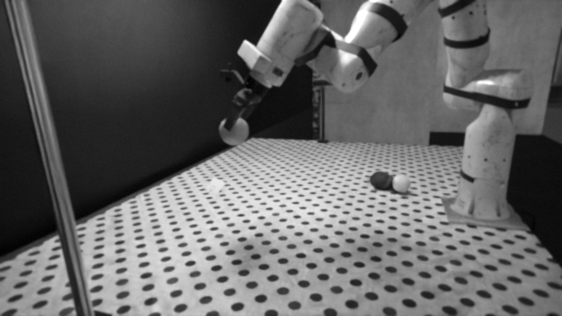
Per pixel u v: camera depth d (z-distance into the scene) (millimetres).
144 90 1385
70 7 1059
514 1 5458
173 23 1535
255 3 2367
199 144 1798
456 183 1321
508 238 901
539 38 5480
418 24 3623
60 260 858
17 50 490
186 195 1277
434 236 921
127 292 725
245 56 767
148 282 757
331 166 1593
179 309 668
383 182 1243
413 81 3786
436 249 857
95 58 1155
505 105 890
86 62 1123
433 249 857
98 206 1204
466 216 1007
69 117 1077
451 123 6224
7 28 896
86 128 1138
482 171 967
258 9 2422
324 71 773
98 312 650
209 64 1844
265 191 1294
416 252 845
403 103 3882
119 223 1057
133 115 1336
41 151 531
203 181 1432
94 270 810
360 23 740
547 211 2901
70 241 574
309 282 739
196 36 1712
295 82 3399
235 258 841
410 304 664
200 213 1112
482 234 925
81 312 609
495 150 939
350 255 840
